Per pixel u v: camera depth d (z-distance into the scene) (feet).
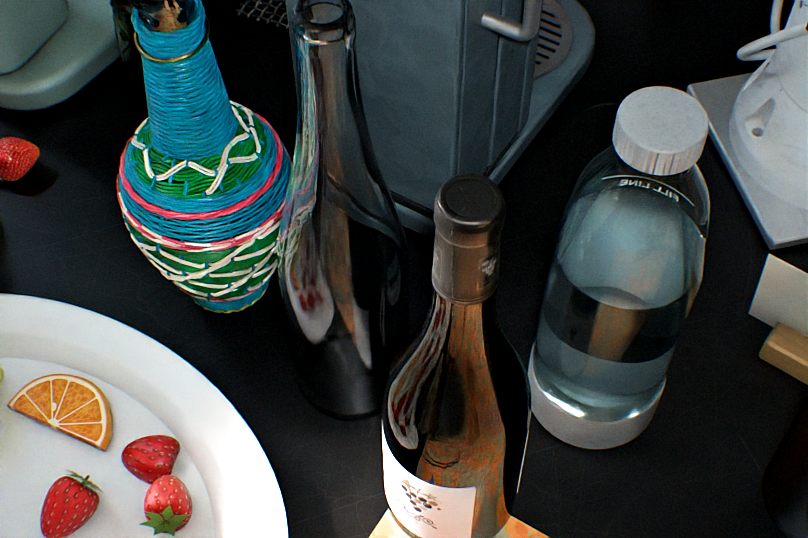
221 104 2.179
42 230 2.796
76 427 2.434
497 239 1.614
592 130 2.962
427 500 2.102
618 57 3.112
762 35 3.154
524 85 2.699
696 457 2.429
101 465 2.409
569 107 3.009
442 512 2.127
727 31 3.164
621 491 2.386
